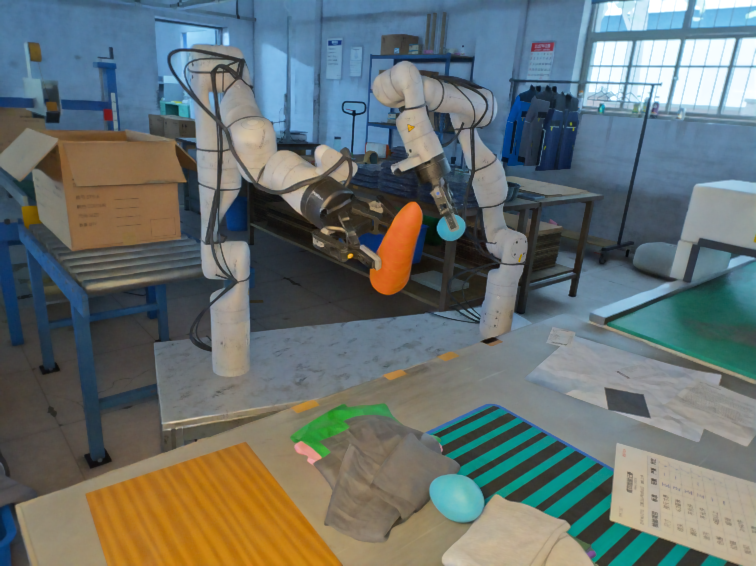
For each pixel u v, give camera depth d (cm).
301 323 318.0
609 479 83.9
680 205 495.0
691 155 481.3
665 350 134.5
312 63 865.8
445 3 660.4
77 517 69.8
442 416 98.1
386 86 113.1
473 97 130.4
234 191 119.2
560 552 66.2
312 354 147.8
